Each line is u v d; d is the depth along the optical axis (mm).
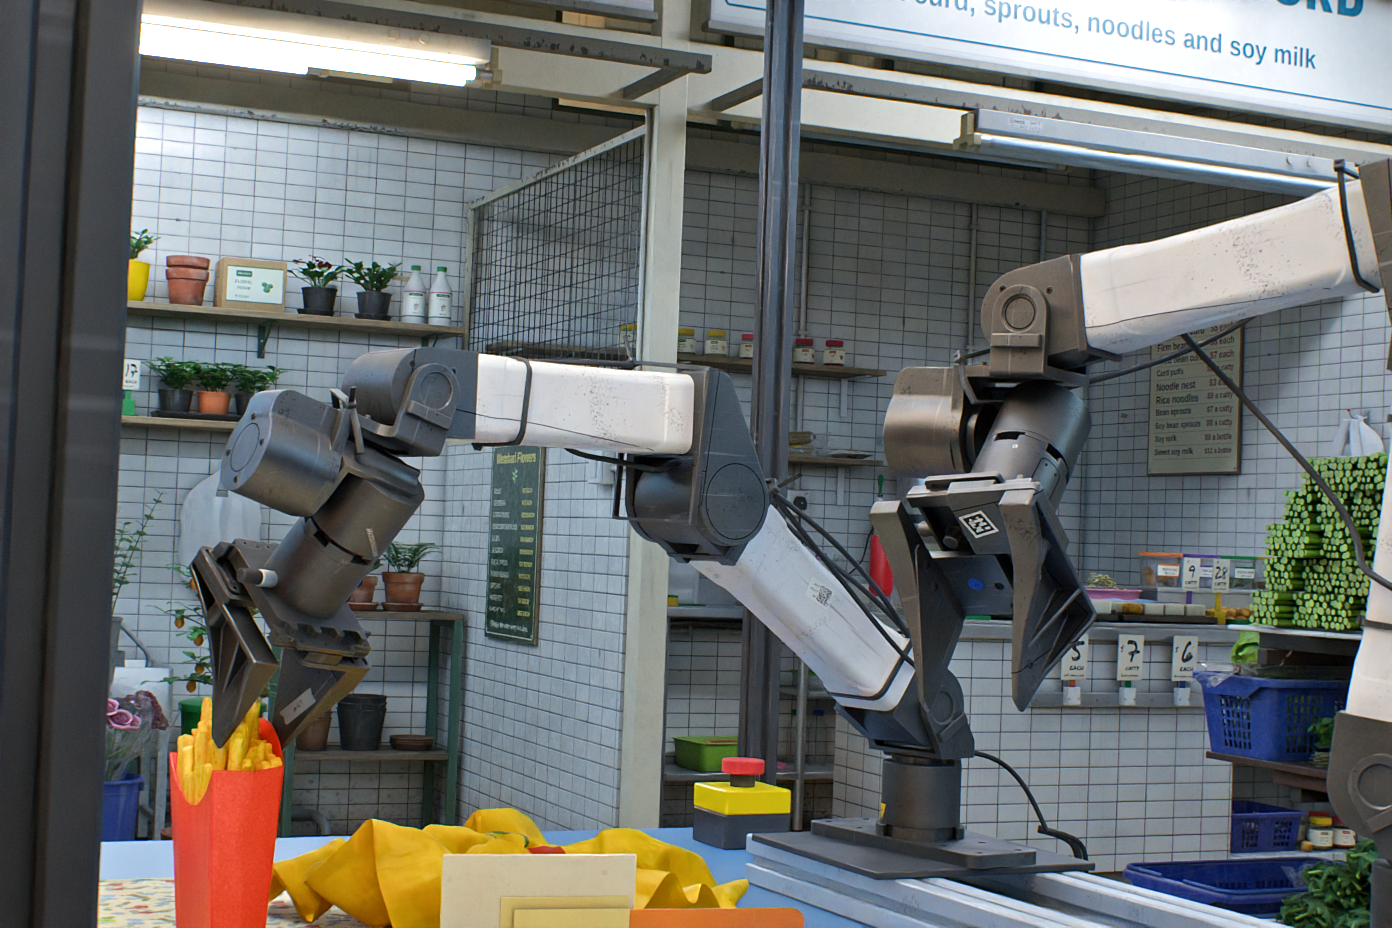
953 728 1580
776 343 2050
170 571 6461
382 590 6735
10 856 371
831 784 7382
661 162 5314
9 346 366
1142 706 5879
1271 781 6558
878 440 7483
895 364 7526
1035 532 1162
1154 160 5395
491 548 6305
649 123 5344
